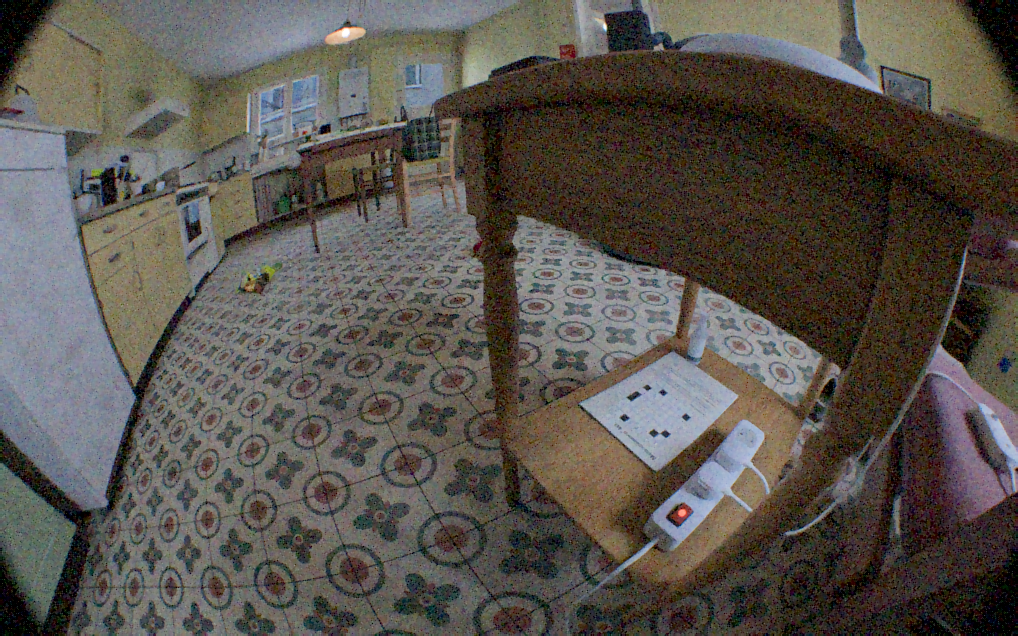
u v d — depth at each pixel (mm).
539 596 399
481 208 296
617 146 167
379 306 1261
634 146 157
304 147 1546
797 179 84
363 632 300
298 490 556
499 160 271
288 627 250
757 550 123
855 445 68
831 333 88
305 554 421
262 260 2052
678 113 124
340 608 335
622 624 324
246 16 914
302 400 808
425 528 521
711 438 416
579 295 1269
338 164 3422
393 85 3682
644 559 278
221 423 683
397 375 909
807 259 94
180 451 536
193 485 458
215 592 230
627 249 190
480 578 434
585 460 418
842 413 79
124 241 555
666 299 1226
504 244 323
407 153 2216
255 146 2977
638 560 279
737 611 262
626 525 324
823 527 316
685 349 609
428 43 3539
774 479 319
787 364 824
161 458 475
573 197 214
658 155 146
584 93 131
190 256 1460
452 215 2453
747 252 123
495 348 378
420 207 2832
